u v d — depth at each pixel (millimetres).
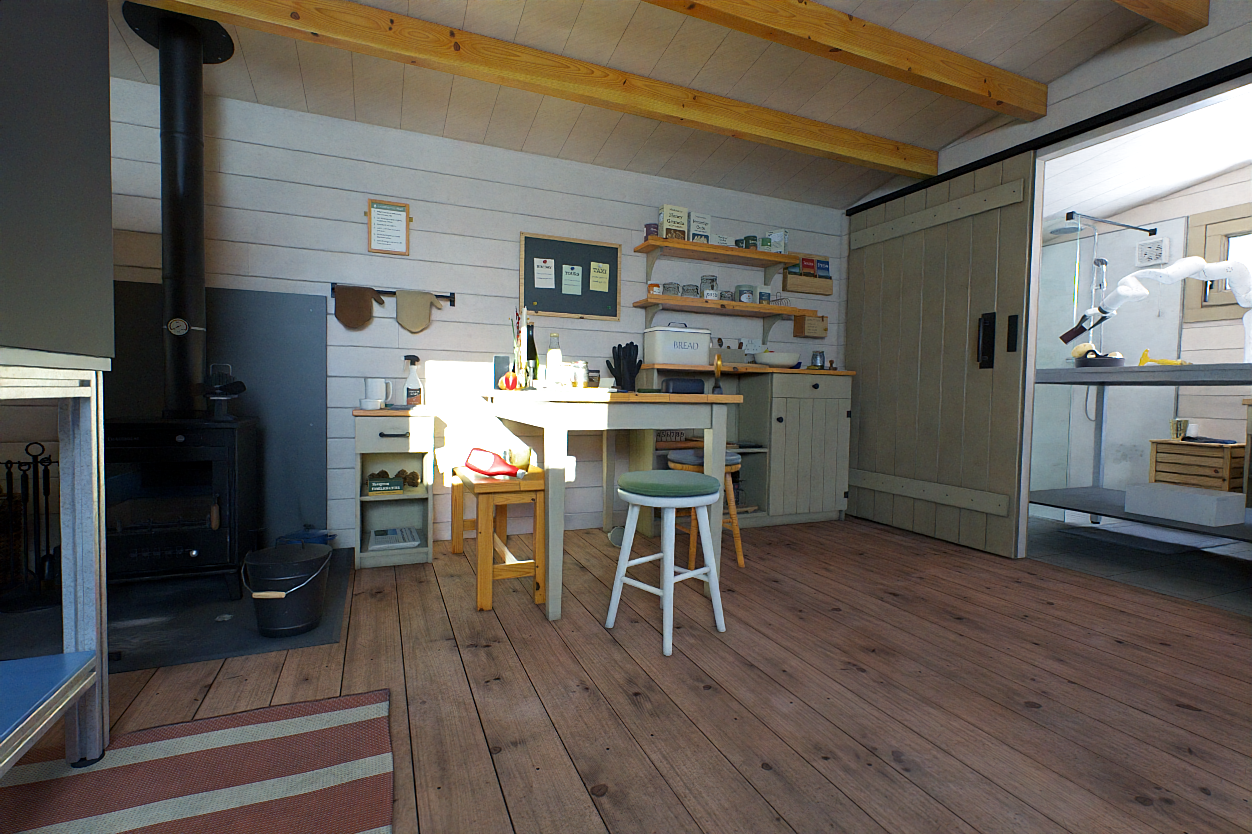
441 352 2833
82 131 1035
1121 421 4010
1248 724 1363
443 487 2865
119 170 2317
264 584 1684
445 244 2818
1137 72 2302
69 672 1032
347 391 2678
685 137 2885
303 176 2569
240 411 2492
